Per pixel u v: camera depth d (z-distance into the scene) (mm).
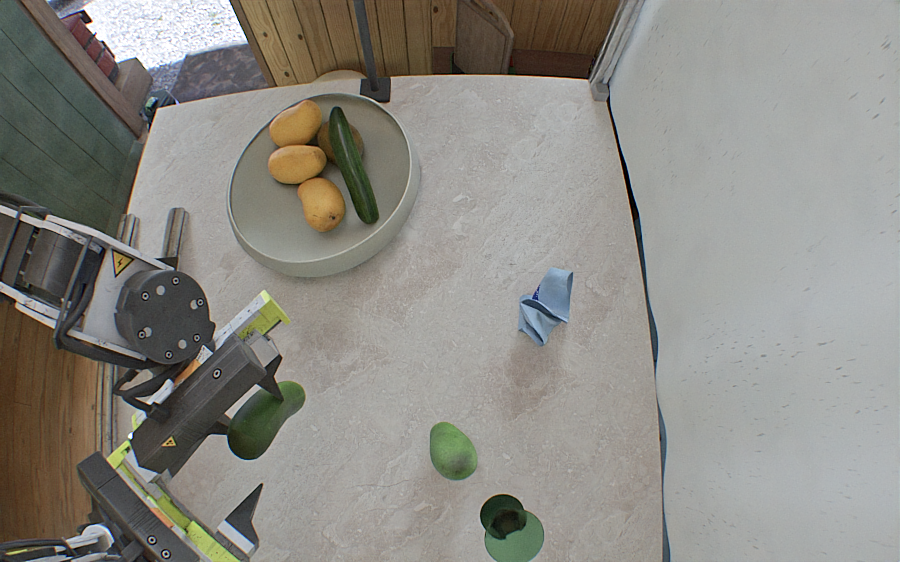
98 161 1381
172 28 1923
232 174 669
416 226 728
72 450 1292
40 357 1383
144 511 244
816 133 312
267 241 677
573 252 729
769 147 385
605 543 601
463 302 697
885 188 240
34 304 198
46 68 964
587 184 766
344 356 665
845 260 294
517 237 731
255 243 663
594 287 714
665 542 916
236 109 785
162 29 1904
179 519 300
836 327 300
